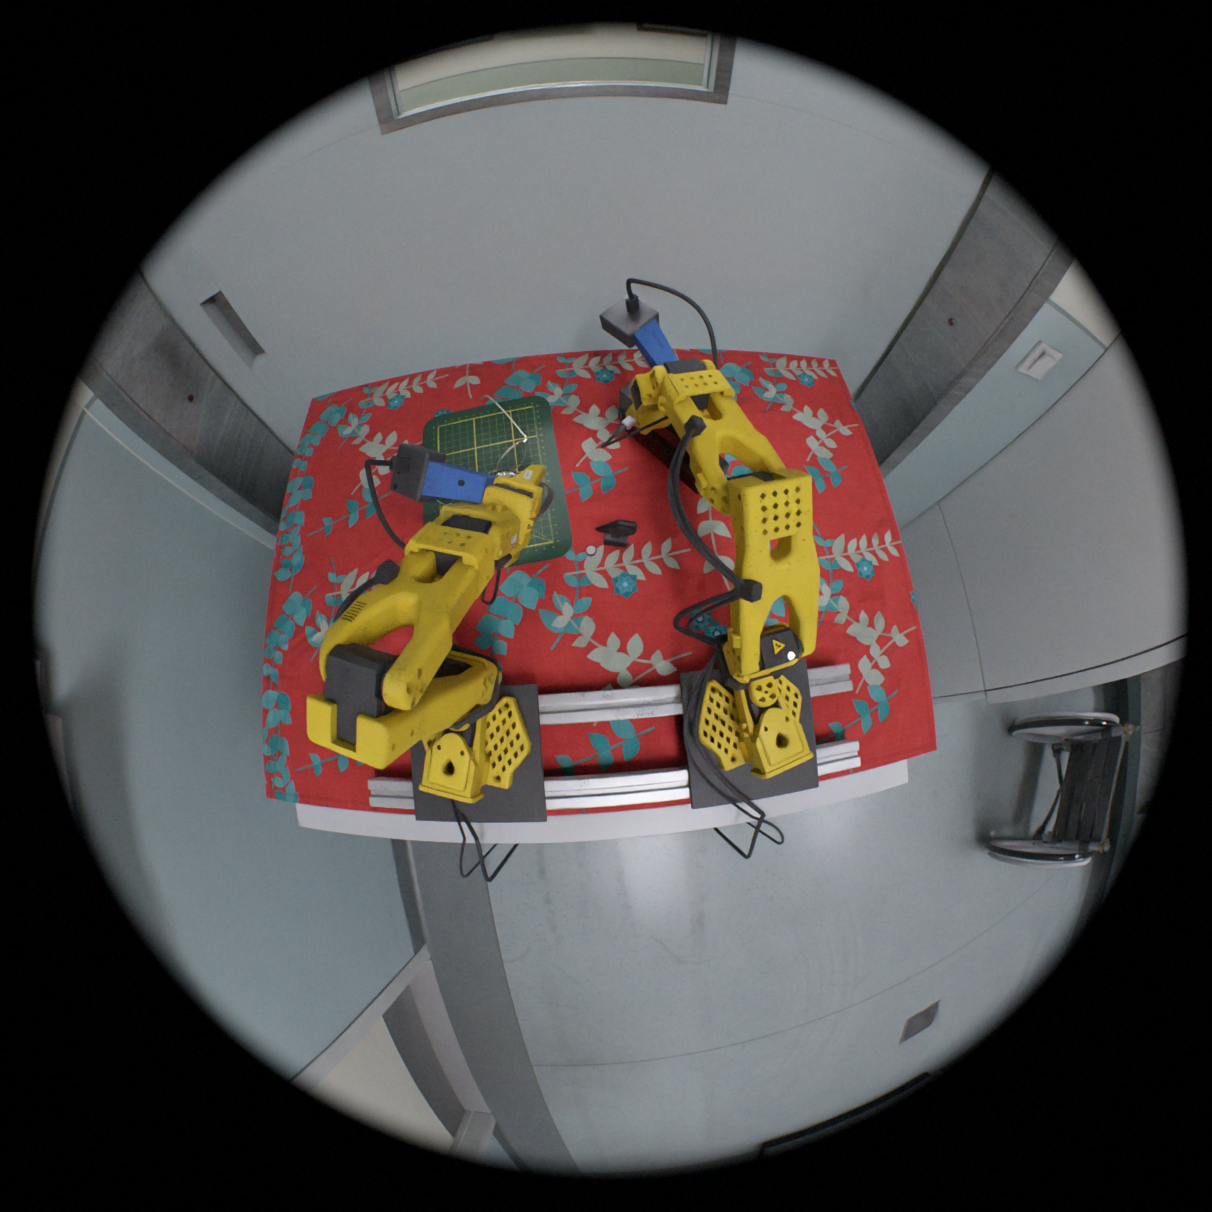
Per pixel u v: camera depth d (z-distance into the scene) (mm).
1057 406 496
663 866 1215
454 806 392
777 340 663
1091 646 497
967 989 961
